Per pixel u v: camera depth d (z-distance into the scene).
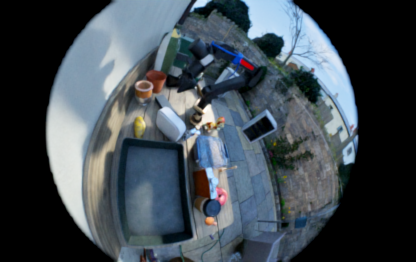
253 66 0.335
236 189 1.399
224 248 0.684
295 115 2.011
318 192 0.843
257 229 1.076
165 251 0.433
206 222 0.250
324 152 1.042
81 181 0.064
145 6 0.081
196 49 0.242
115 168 0.211
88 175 0.082
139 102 0.348
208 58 0.281
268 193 1.777
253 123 2.051
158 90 0.444
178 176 0.313
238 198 1.313
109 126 0.189
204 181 0.270
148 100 0.362
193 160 0.382
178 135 0.309
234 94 3.692
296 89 1.925
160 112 0.288
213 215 0.205
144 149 0.295
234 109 2.866
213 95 0.466
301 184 1.464
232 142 1.957
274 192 1.896
